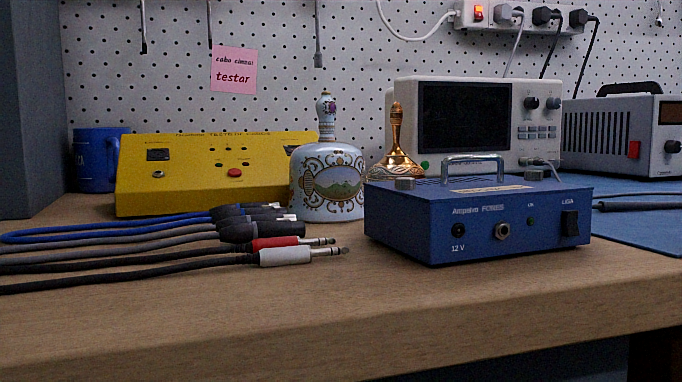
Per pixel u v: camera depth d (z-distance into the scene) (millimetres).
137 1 830
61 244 437
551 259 390
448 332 303
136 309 295
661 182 815
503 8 969
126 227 524
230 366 264
